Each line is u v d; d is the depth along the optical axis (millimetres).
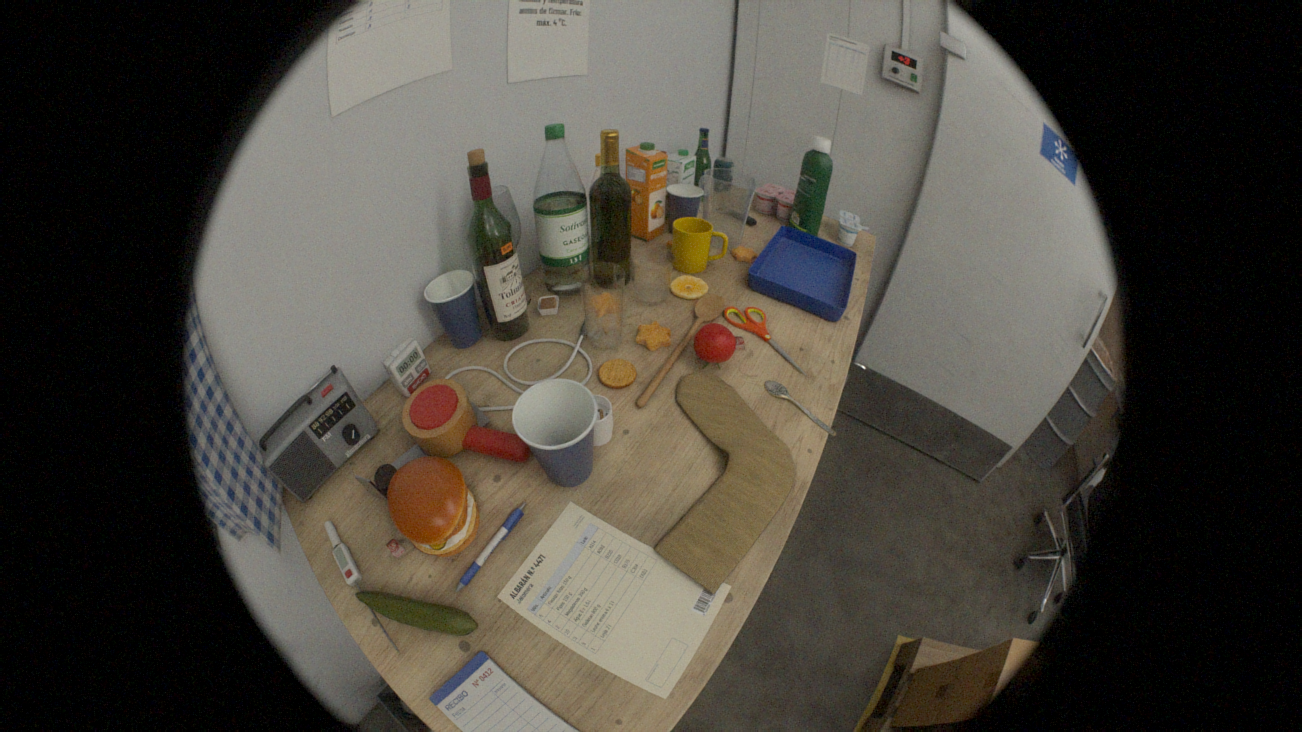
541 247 629
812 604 1071
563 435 469
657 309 689
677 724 782
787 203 970
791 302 711
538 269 778
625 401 540
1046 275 710
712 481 456
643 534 406
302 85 175
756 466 449
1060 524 1022
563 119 637
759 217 1019
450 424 424
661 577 370
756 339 643
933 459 1473
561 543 391
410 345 503
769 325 671
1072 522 689
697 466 471
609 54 623
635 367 587
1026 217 673
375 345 504
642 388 558
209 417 176
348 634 525
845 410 1642
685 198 813
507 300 562
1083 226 469
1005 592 895
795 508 429
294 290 330
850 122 961
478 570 357
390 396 521
